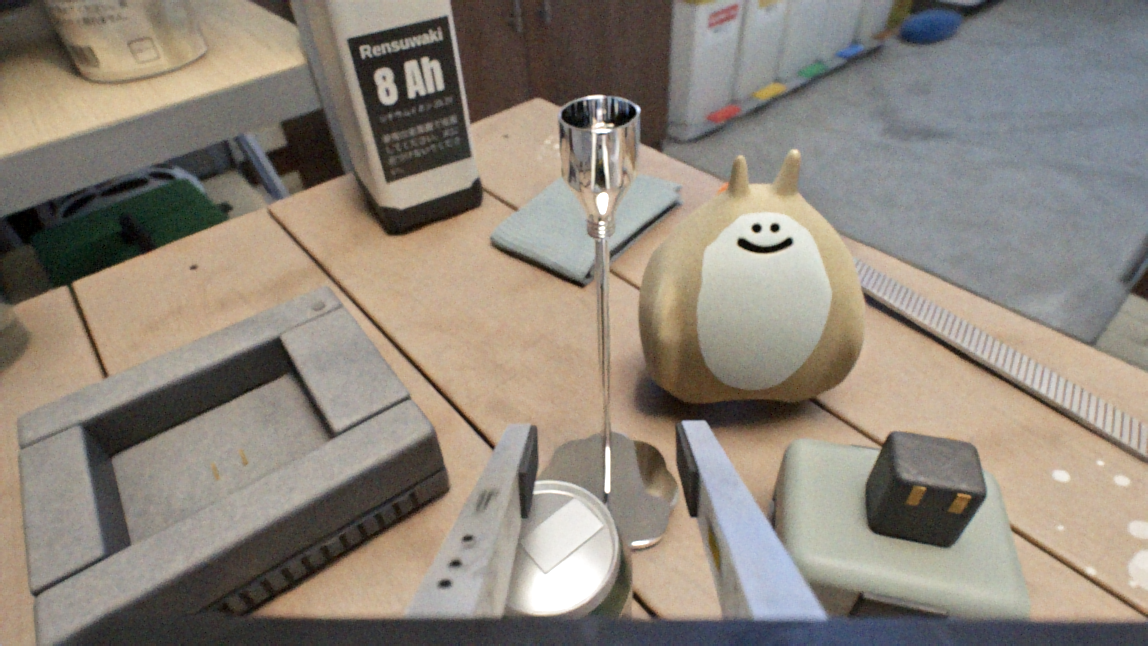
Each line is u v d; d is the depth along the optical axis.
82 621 0.240
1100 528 0.296
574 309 0.432
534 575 0.191
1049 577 0.281
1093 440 0.331
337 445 0.293
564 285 0.452
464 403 0.376
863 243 1.878
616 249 0.467
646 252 0.475
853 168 2.193
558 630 0.076
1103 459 0.323
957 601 0.230
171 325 0.446
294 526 0.275
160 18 0.545
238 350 0.347
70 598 0.246
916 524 0.237
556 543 0.197
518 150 0.606
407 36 0.426
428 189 0.498
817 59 2.704
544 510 0.207
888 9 2.835
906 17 3.245
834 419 0.351
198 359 0.342
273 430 0.341
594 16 1.800
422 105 0.457
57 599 0.246
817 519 0.254
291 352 0.342
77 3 0.512
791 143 2.349
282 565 0.286
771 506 0.292
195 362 0.340
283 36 0.623
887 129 2.382
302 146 1.731
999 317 0.402
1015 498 0.310
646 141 2.207
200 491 0.315
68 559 0.259
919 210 1.985
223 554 0.260
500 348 0.409
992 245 1.834
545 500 0.209
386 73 0.432
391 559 0.306
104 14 0.520
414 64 0.438
